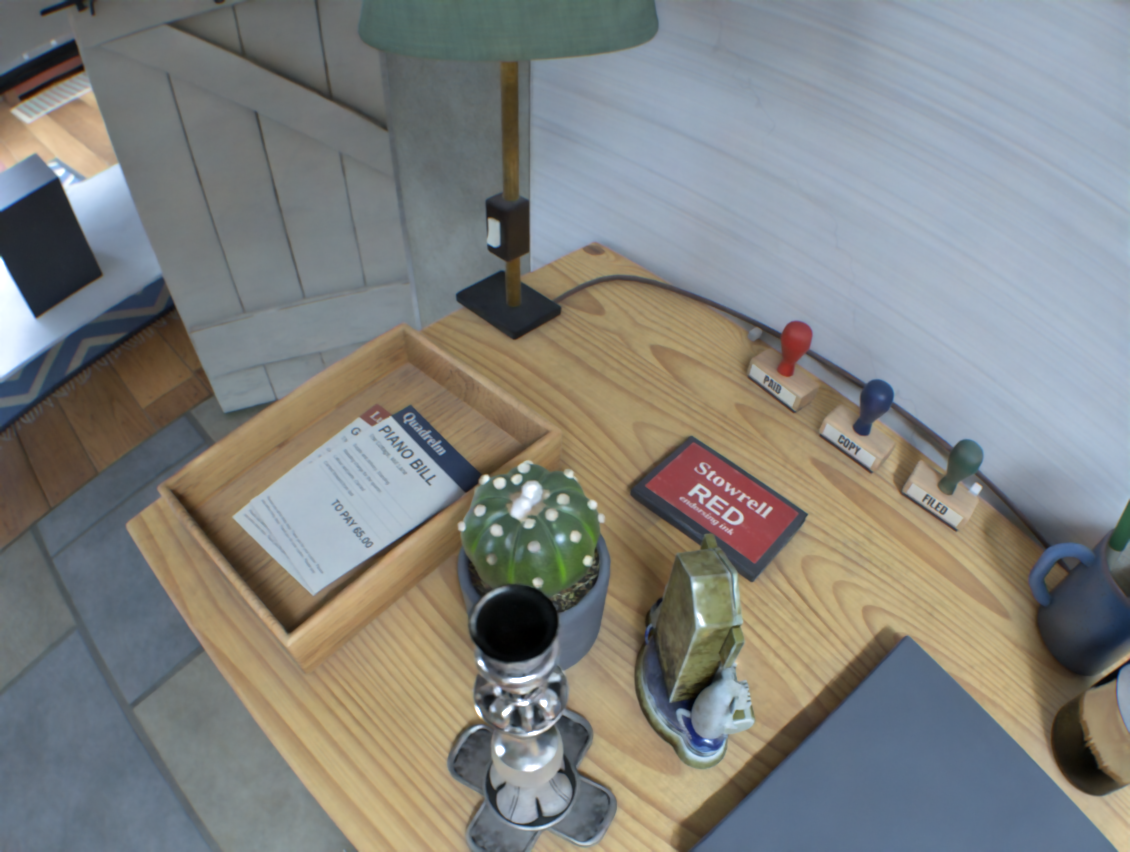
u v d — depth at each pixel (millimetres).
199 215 1078
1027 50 309
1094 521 505
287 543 488
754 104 482
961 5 316
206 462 482
